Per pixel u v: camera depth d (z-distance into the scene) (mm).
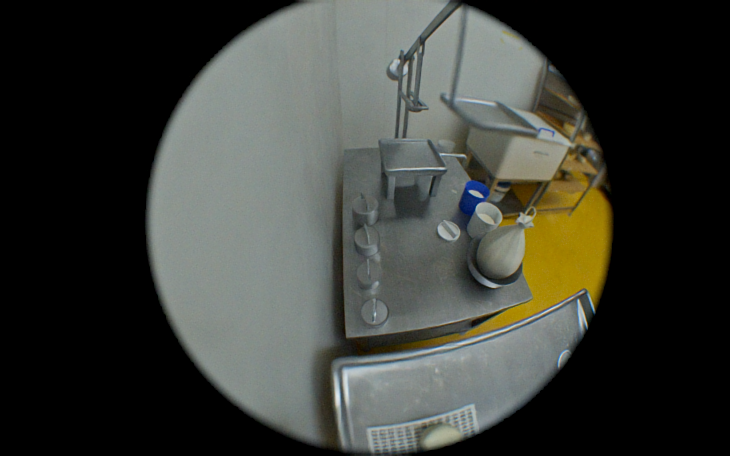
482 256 570
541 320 351
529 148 1013
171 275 81
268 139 251
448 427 209
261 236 226
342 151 1616
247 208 196
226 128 149
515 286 616
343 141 1552
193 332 88
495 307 572
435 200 892
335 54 1030
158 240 74
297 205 386
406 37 982
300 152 419
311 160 526
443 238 743
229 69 131
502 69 1132
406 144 921
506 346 326
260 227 225
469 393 272
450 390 281
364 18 860
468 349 332
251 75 177
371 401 272
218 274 135
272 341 206
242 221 184
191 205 109
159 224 75
